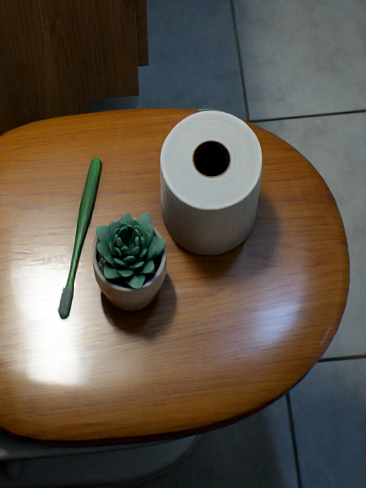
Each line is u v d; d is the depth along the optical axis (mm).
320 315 1241
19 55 1687
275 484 1585
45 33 1649
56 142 1368
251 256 1278
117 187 1332
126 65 1726
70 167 1349
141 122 1375
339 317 1245
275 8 1987
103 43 1678
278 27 1966
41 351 1238
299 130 1863
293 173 1329
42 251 1296
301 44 1946
